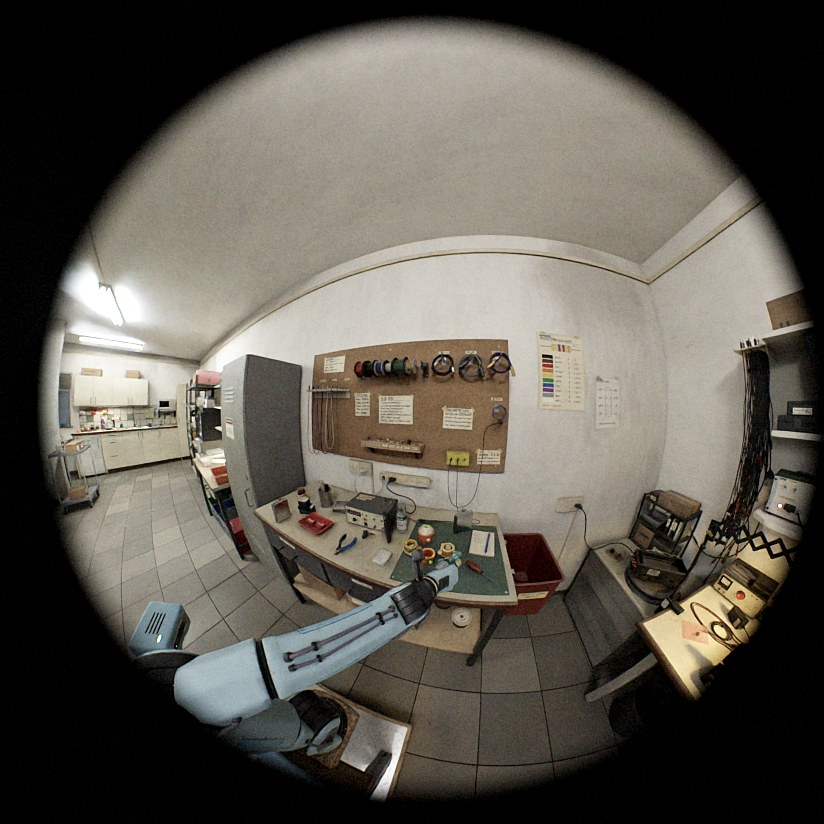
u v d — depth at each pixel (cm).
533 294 74.5
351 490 101.2
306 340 108.4
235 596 39.0
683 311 32.0
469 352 81.8
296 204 42.2
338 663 6.7
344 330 99.8
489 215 62.3
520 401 78.7
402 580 40.7
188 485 113.9
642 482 59.0
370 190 46.6
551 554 50.2
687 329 32.6
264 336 125.3
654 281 45.2
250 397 69.4
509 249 74.1
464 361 76.9
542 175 30.1
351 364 96.5
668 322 44.8
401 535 64.7
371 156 28.2
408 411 89.1
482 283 80.5
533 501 77.3
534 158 23.3
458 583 39.8
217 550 63.1
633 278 54.3
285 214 45.4
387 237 82.4
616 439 65.5
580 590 54.8
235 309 114.8
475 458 82.3
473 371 81.7
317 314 106.1
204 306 84.4
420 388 87.5
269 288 105.6
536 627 50.4
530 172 30.7
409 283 89.6
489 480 82.6
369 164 32.0
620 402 64.5
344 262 100.9
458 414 83.6
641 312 56.1
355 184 41.3
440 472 88.1
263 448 77.6
